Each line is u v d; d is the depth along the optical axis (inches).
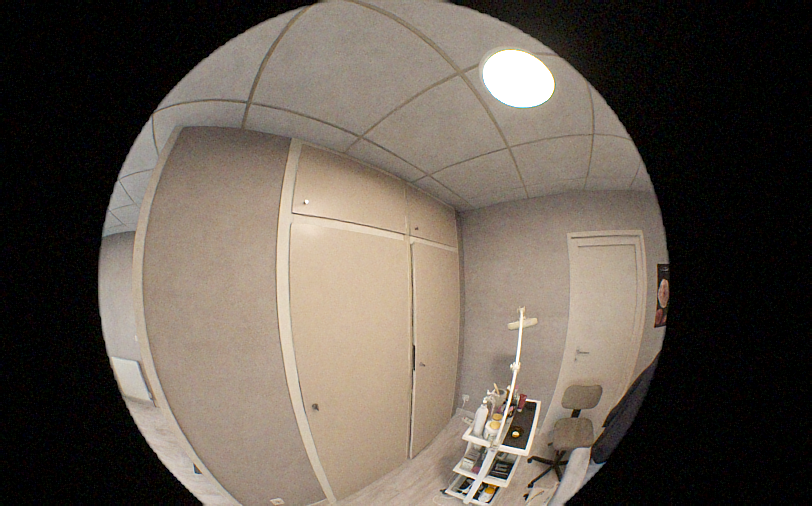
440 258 62.70
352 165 39.79
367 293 42.44
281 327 30.02
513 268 63.34
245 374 24.96
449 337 67.24
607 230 32.12
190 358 18.37
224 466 15.94
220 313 23.17
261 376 26.91
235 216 24.75
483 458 33.06
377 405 43.43
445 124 28.47
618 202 25.59
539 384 51.76
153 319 13.96
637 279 22.51
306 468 28.87
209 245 21.91
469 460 31.84
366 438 40.39
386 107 24.87
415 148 37.56
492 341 69.48
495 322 68.94
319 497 28.46
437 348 60.87
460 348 77.49
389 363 46.58
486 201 65.20
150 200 11.91
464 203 69.45
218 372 21.60
